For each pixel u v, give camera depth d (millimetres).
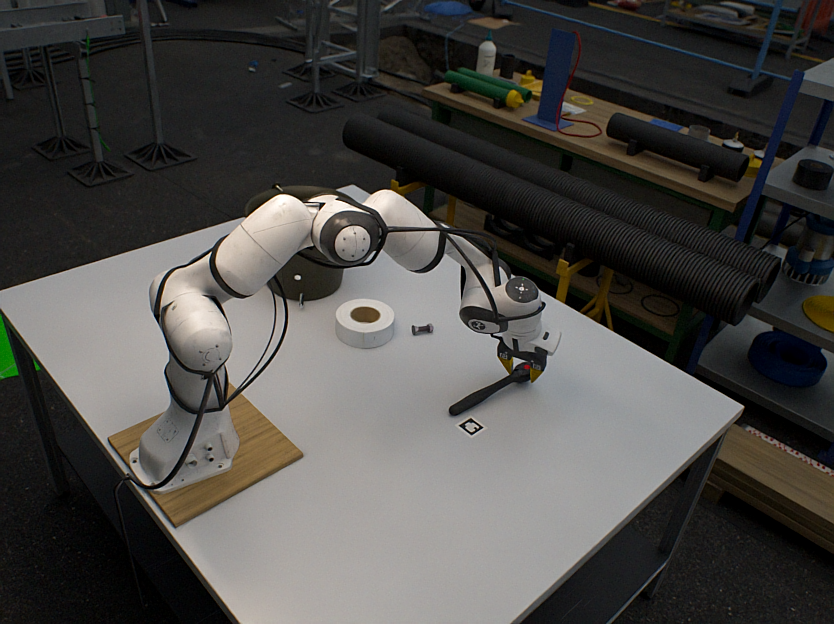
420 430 1643
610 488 1543
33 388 2121
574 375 1858
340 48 6166
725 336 3253
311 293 2020
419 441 1614
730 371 3036
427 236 1421
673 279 2426
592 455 1621
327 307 2021
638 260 2493
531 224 2761
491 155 3068
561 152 3154
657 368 1911
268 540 1361
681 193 2845
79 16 4171
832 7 9482
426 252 1428
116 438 1526
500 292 1527
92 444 2278
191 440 1271
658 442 1674
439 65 8141
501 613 1274
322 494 1465
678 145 2842
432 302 2086
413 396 1738
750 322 3368
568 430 1684
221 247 1310
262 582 1286
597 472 1579
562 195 2873
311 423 1633
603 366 1899
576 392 1801
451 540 1397
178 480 1434
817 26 9311
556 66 3098
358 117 3276
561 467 1583
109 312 1917
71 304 1932
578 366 1891
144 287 2028
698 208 2888
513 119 3232
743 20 9123
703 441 1689
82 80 4076
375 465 1543
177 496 1412
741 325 3340
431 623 1247
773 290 2913
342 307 1932
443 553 1370
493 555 1376
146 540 2000
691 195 2772
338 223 1290
